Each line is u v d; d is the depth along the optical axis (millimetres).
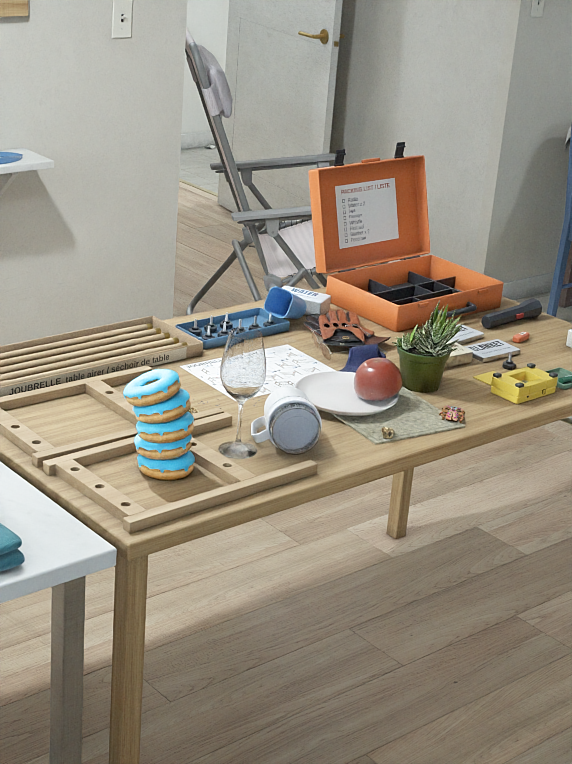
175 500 2328
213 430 2597
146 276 4543
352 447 2574
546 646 3401
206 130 7964
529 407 2813
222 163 5105
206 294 5615
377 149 6000
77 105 4152
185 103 7803
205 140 7970
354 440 2603
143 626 2320
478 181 5595
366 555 3749
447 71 5607
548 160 5692
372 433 2629
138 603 2294
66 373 2723
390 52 5829
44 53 4021
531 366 2912
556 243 5919
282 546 3760
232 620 3403
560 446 4503
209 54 4755
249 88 6434
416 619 3470
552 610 3559
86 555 2140
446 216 5766
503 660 3330
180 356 2900
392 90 5863
